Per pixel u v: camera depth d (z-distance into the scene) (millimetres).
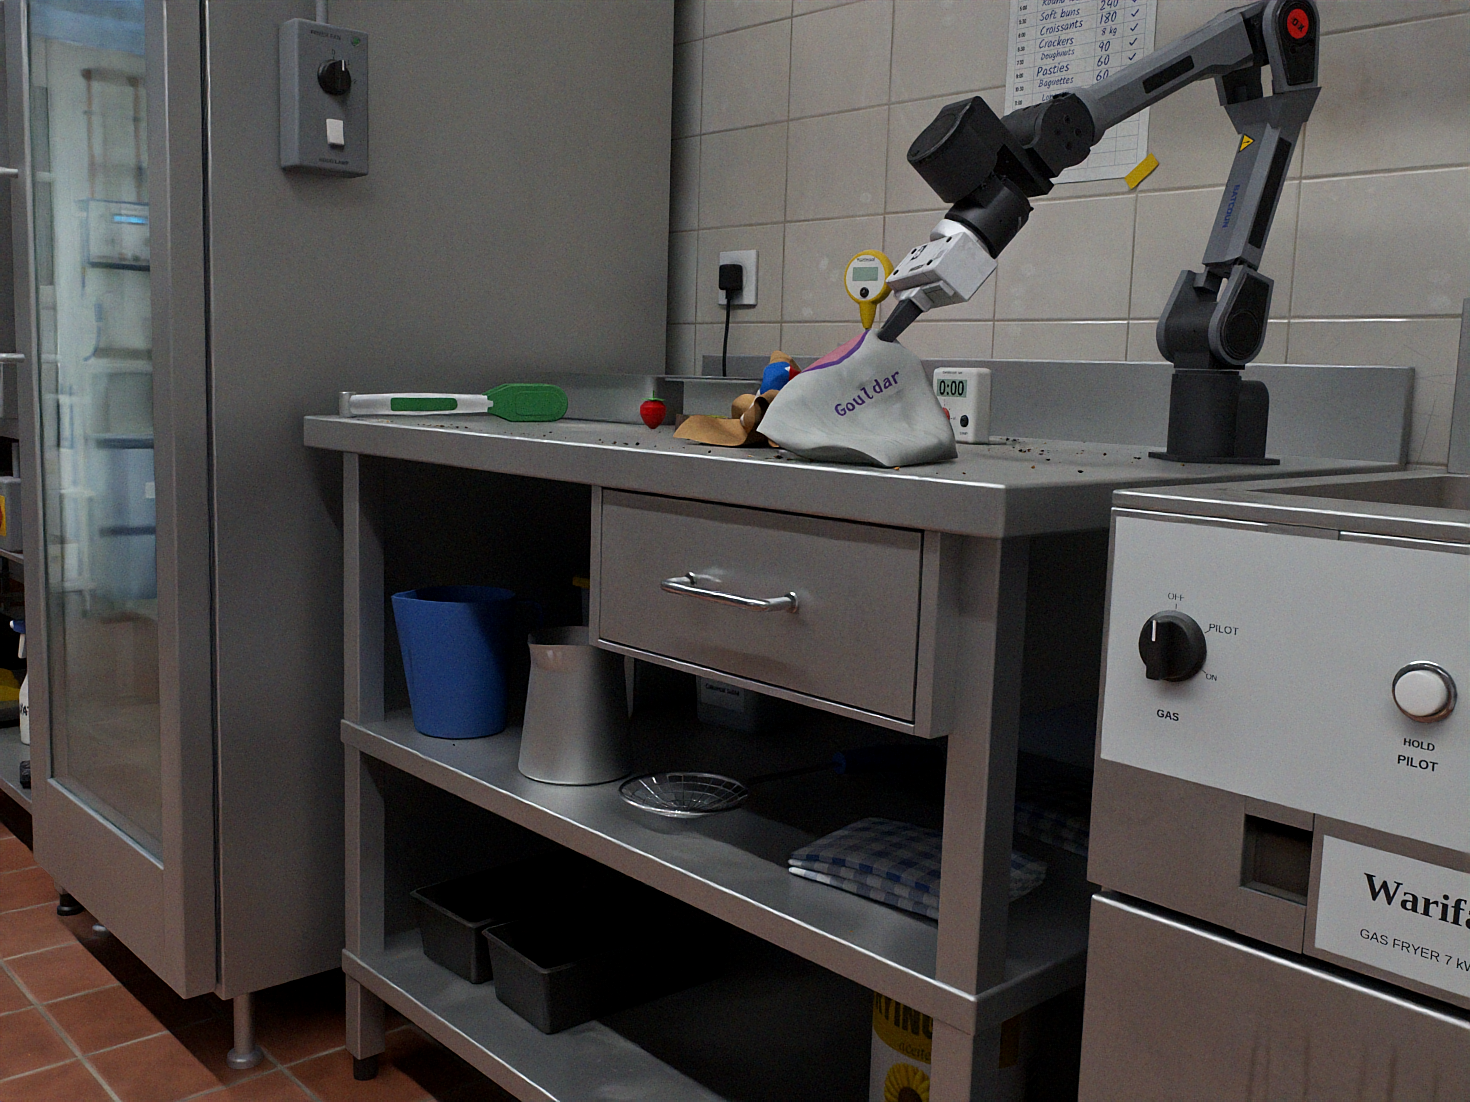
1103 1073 970
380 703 1800
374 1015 1848
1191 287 1338
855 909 1216
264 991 2110
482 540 2007
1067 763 1705
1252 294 1276
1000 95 1769
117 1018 2010
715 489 1176
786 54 2047
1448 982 792
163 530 1731
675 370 2281
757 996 1747
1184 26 1576
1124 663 936
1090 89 1209
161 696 1773
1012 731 1046
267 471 1774
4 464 2969
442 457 1507
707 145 2188
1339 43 1449
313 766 1866
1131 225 1642
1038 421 1733
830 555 1097
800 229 2048
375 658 1788
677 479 1213
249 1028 1885
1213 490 954
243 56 1693
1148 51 1609
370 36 1802
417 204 1875
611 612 1316
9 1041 1933
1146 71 1218
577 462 1322
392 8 1818
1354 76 1439
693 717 1875
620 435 1484
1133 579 927
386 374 1873
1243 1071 891
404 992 1729
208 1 1657
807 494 1095
